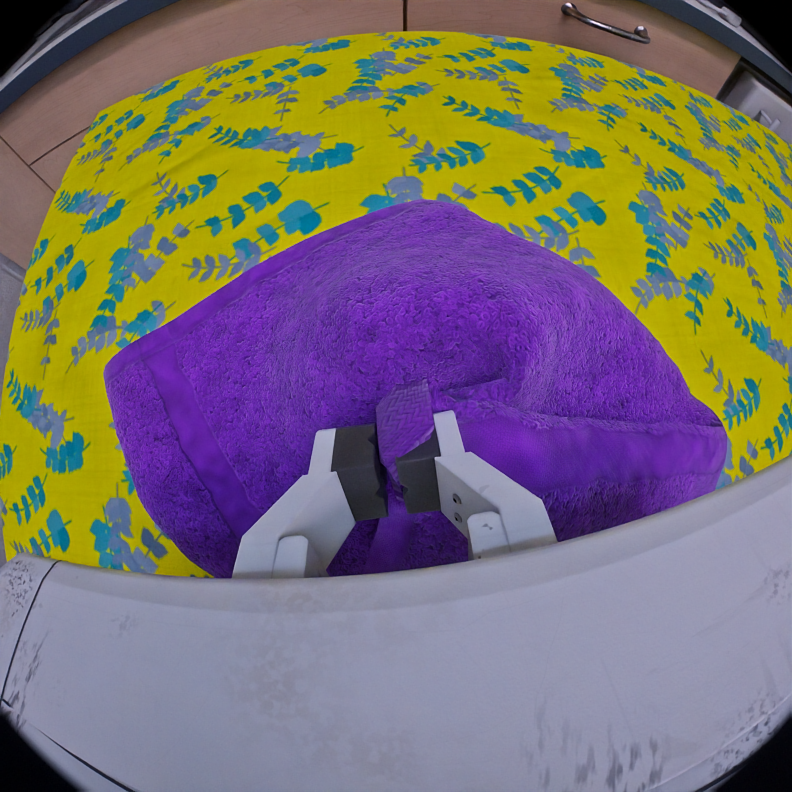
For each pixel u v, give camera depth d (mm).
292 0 238
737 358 167
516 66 219
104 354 170
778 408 160
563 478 95
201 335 165
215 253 181
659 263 179
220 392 160
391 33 231
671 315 172
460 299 114
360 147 195
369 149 194
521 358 107
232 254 180
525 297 110
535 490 93
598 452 102
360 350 125
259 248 180
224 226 184
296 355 144
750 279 179
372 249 158
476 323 113
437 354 122
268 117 204
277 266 173
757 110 274
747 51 175
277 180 190
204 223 185
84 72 222
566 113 205
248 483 151
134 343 152
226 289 170
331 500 78
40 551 145
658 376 144
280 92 211
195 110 212
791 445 154
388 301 123
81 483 155
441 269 125
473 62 219
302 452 149
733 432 158
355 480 81
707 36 202
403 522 106
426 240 154
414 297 120
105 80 253
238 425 157
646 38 233
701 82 290
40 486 154
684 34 219
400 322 120
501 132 198
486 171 190
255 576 57
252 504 148
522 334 106
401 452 80
